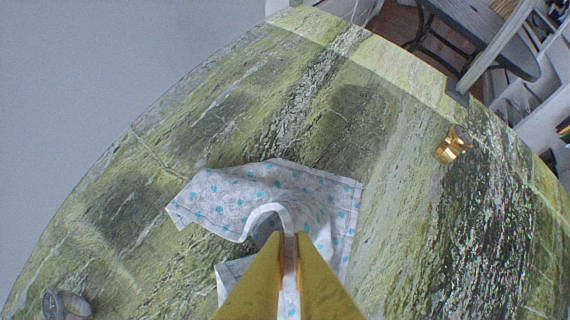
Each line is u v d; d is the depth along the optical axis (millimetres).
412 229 245
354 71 364
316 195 254
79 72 174
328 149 289
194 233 229
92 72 189
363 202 259
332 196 255
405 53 412
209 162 269
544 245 228
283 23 419
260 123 300
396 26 1841
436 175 283
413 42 1047
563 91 543
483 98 1509
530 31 906
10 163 130
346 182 265
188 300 195
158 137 280
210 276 210
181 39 281
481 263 222
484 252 230
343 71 361
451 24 625
